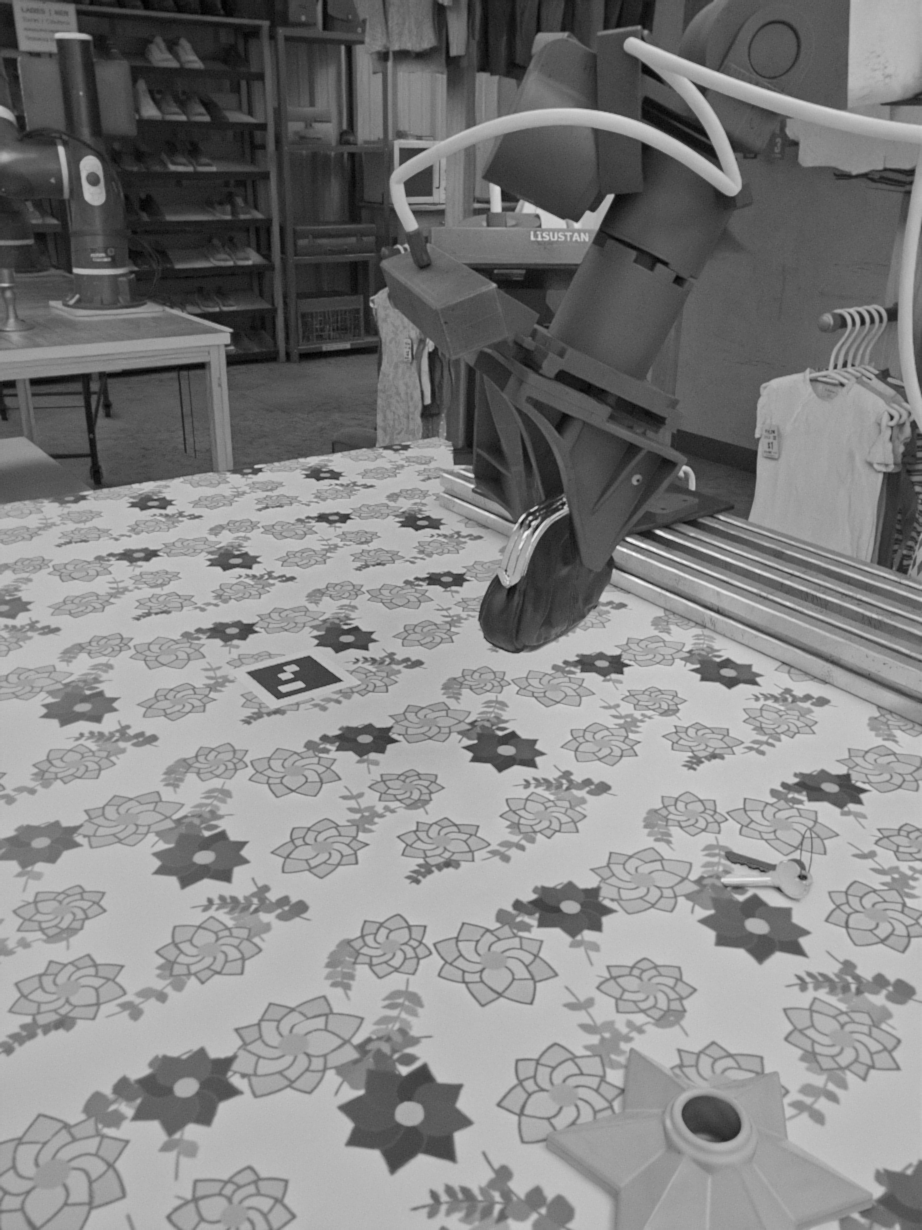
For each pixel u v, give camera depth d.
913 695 0.817
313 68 6.850
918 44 0.508
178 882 0.629
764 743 0.783
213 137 6.659
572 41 0.512
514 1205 0.443
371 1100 0.489
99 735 0.781
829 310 4.273
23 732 0.783
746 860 0.651
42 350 2.350
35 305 2.902
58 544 1.141
